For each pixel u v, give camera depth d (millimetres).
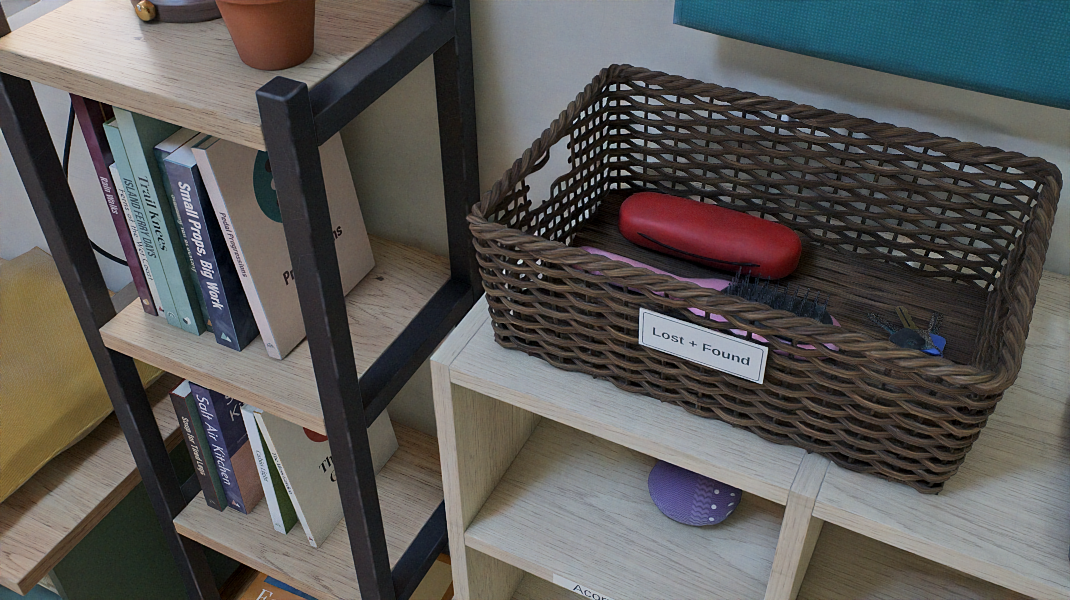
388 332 1135
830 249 912
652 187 993
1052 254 900
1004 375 618
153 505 1365
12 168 1603
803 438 739
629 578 915
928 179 841
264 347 1119
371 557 1170
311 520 1307
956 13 757
